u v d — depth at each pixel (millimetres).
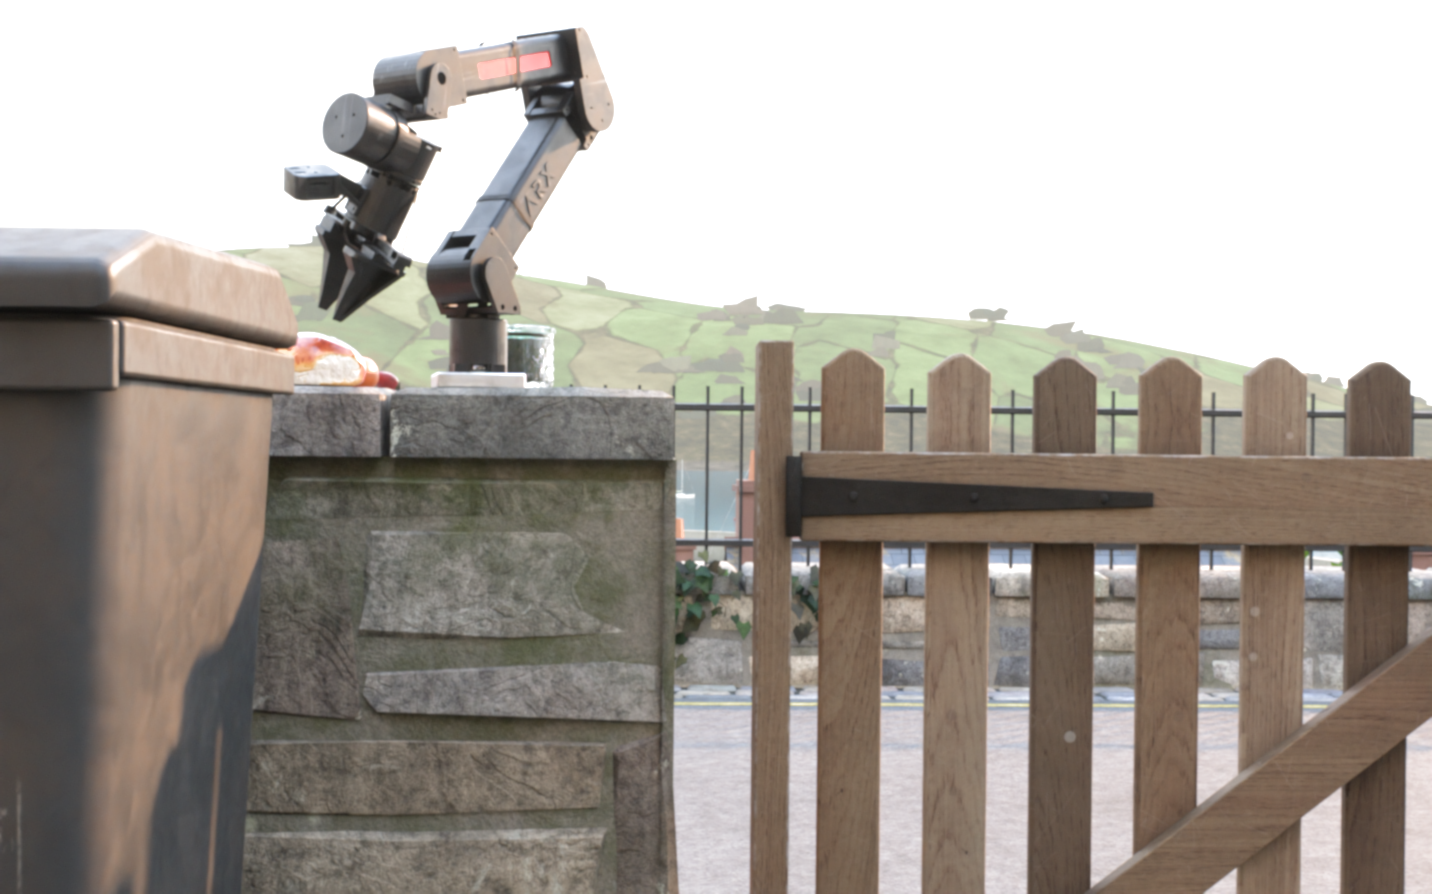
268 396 1577
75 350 1156
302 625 1812
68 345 1156
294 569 1812
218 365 1385
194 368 1323
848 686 1853
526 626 1822
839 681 1853
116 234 1205
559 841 1819
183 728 1377
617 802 1828
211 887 1480
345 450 1792
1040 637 1861
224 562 1466
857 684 1854
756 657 1824
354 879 1811
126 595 1227
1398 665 1854
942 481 1830
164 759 1333
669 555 1830
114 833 1229
